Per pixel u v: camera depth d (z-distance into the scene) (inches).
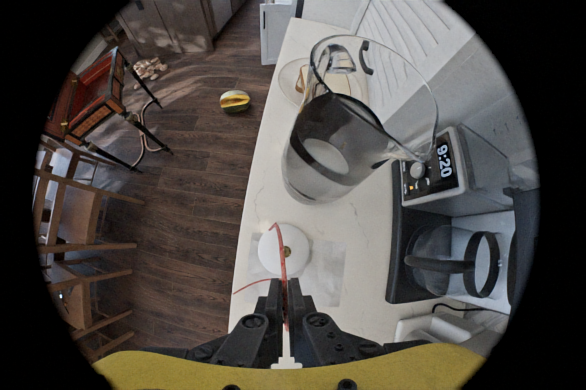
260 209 11.30
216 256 43.69
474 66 3.82
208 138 49.70
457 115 6.89
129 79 52.13
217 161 48.59
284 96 13.22
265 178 11.72
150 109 49.98
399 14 7.64
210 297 41.35
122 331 34.78
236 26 63.18
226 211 46.21
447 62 4.37
